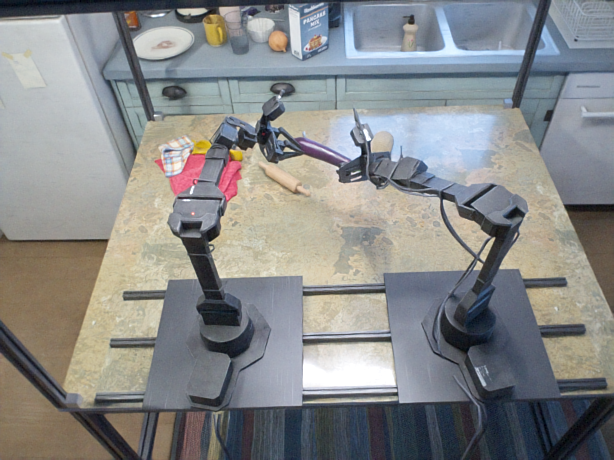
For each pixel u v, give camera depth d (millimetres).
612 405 1324
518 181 1729
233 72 2039
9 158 2231
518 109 1986
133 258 1567
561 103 2145
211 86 2138
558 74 2055
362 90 2139
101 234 2599
